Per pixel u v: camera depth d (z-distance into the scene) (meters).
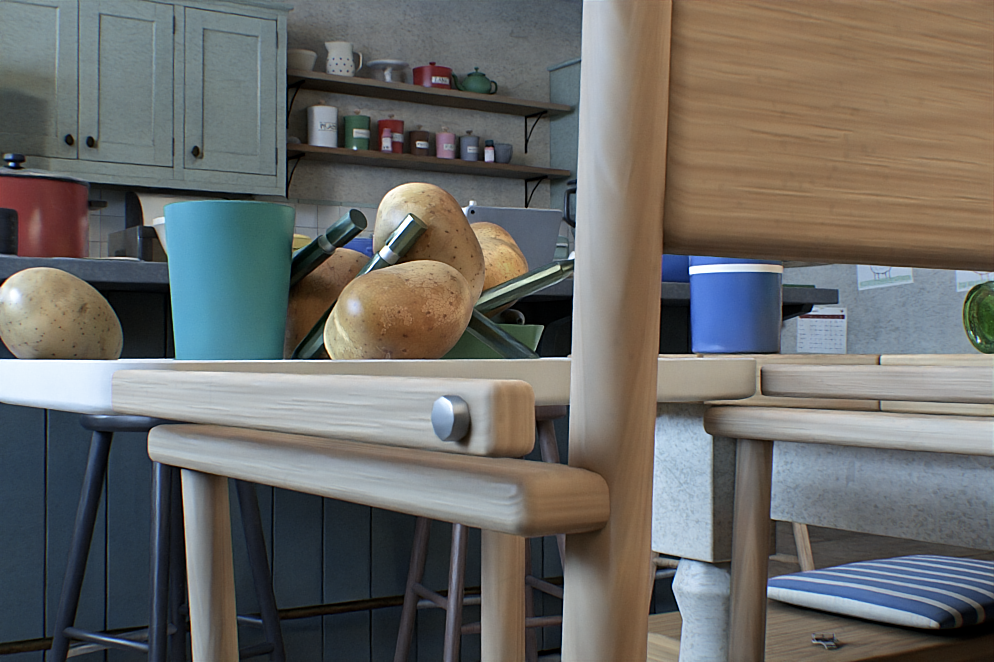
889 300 5.655
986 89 0.447
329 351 0.702
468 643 3.068
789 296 3.270
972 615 1.379
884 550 4.942
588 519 0.363
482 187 5.959
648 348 0.368
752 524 0.772
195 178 4.850
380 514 2.945
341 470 0.438
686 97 0.370
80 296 0.748
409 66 5.759
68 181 2.570
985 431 0.632
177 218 0.712
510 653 0.689
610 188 0.361
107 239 4.986
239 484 2.363
